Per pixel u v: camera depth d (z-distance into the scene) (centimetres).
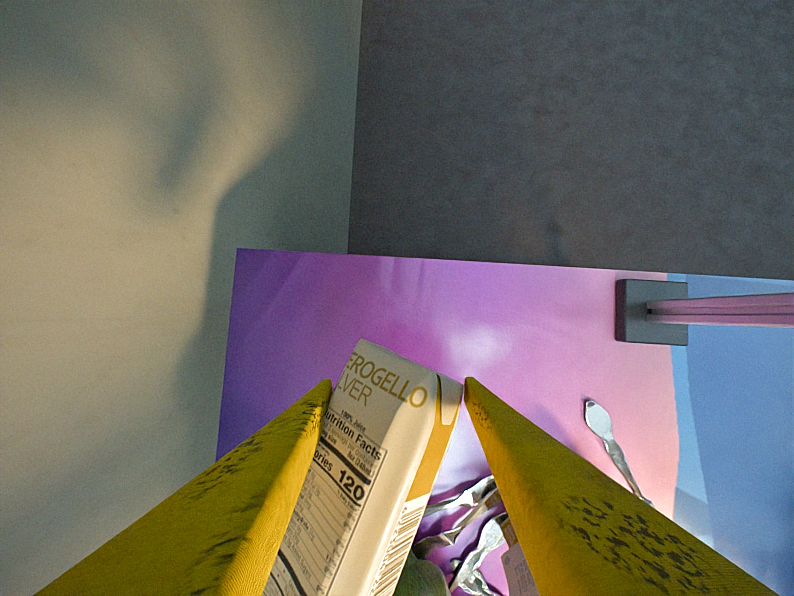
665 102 102.0
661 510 24.0
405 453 8.0
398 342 25.4
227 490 5.6
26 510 17.0
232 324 25.8
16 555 16.6
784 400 24.4
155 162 24.6
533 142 101.9
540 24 104.9
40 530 17.7
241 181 37.1
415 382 8.5
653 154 100.8
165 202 25.8
